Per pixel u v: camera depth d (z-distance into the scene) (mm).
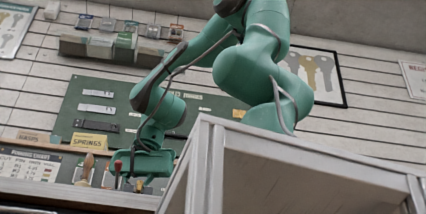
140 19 2690
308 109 1169
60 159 1757
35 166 1721
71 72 2337
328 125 2354
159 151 1557
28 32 2483
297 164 767
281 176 787
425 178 836
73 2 2703
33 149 1770
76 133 1885
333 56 2711
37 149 1773
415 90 2623
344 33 2792
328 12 2703
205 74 2468
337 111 2430
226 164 833
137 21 2642
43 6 2640
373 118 2434
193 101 2302
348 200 887
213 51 1486
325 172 776
